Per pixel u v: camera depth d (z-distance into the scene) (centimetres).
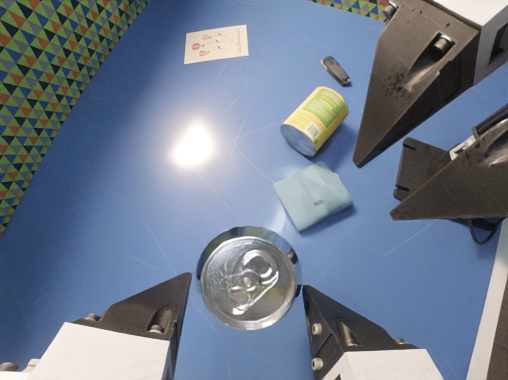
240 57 53.4
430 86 8.0
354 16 54.1
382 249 41.6
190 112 51.0
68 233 47.4
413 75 8.4
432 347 36.9
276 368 38.6
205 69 53.4
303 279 41.7
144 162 49.3
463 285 38.7
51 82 47.5
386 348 10.1
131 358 7.9
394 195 43.0
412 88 8.5
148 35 58.1
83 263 45.6
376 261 41.3
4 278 46.4
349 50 51.7
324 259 42.2
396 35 8.5
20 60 40.8
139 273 44.3
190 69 53.8
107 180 49.2
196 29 56.9
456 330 37.1
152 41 57.3
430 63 8.0
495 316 37.2
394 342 10.5
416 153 43.9
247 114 49.7
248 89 51.1
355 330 11.4
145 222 46.4
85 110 54.2
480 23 6.4
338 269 41.6
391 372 8.8
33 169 51.1
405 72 8.6
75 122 53.7
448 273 39.4
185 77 53.4
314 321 13.3
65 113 53.7
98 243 46.3
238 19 56.5
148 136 50.6
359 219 43.2
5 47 38.4
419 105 8.8
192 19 57.9
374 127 10.2
